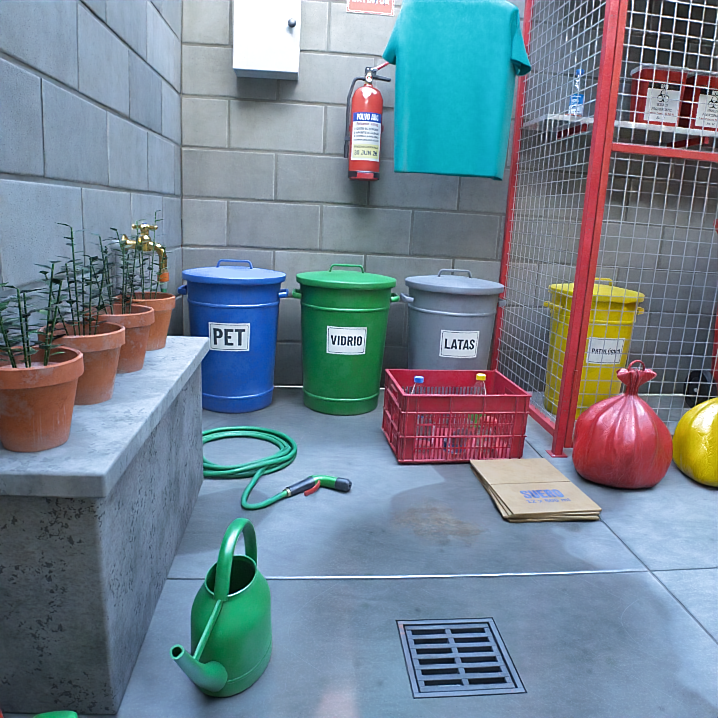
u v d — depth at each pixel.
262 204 2.532
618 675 1.038
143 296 1.435
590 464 1.800
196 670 0.805
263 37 2.244
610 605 1.241
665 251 2.755
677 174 2.671
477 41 2.152
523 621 1.181
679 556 1.442
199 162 2.467
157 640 1.071
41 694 0.872
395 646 1.095
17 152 1.046
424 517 1.590
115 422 0.961
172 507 1.298
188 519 1.492
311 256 2.606
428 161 2.243
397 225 2.608
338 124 2.483
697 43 2.540
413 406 1.880
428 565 1.366
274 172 2.509
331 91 2.448
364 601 1.224
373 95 2.331
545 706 0.964
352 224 2.589
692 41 2.536
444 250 2.655
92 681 0.875
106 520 0.845
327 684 0.993
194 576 1.274
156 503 1.149
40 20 1.100
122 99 1.636
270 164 2.496
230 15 2.343
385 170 2.547
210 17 2.334
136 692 0.946
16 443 0.816
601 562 1.407
